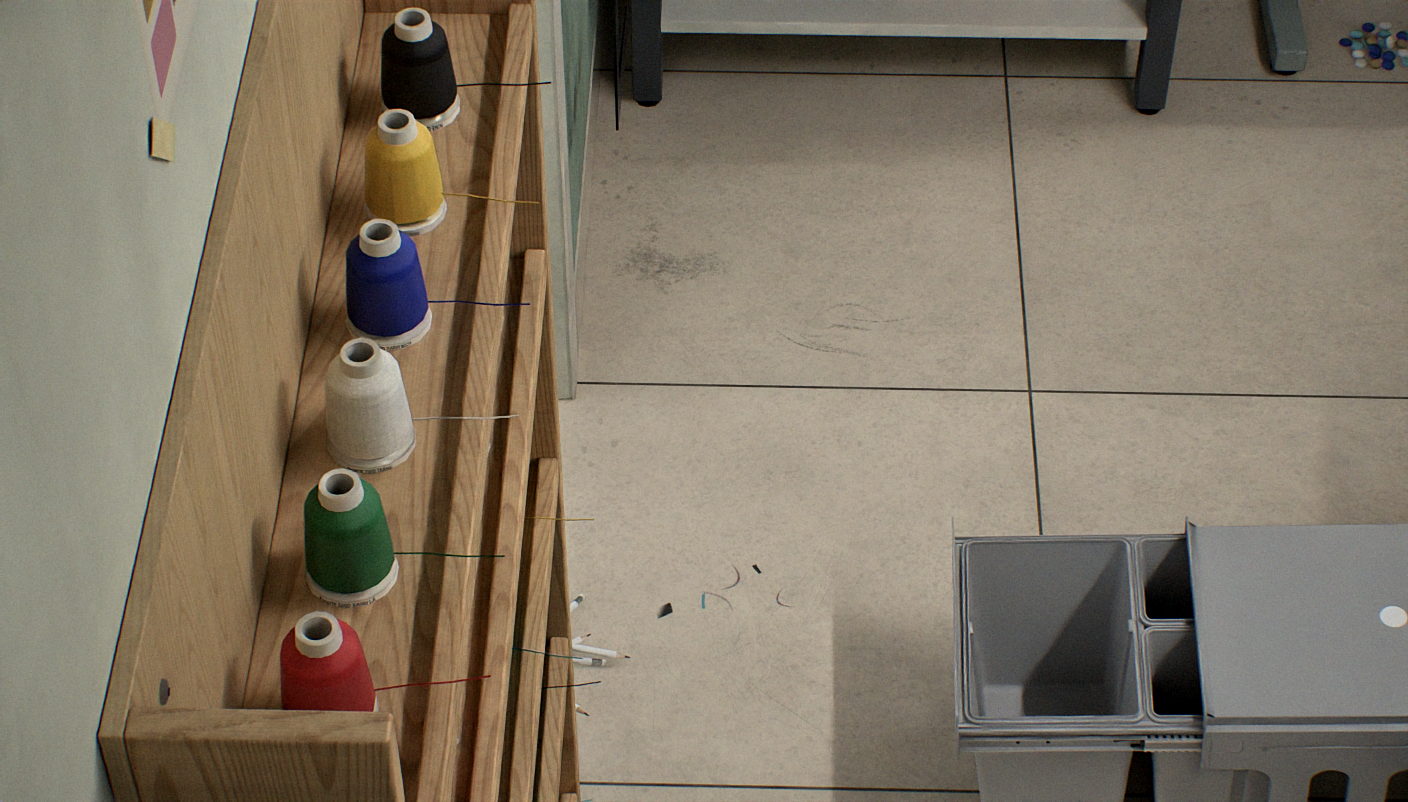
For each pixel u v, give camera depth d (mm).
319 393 1279
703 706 3049
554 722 1808
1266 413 3353
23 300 832
